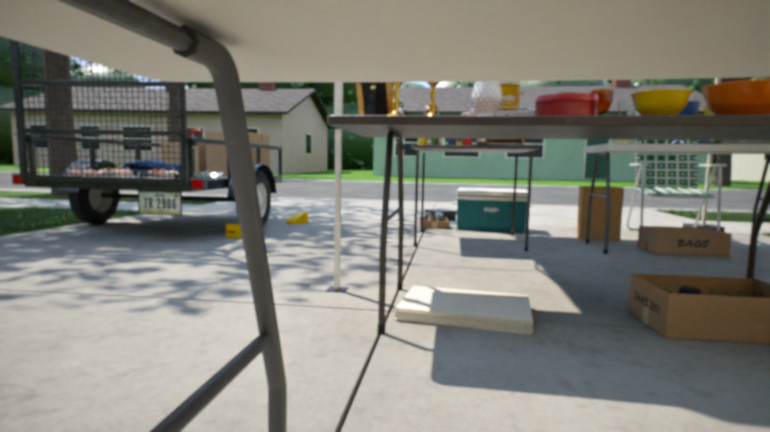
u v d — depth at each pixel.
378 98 1.839
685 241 3.358
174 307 1.959
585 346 1.622
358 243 3.576
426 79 0.615
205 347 1.548
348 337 1.654
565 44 0.430
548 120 1.475
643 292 1.891
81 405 1.185
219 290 2.222
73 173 3.441
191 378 1.330
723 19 0.358
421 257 3.088
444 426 1.110
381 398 1.233
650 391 1.313
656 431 1.117
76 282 2.331
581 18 0.355
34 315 1.845
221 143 3.774
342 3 0.329
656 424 1.147
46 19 0.392
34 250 3.102
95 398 1.219
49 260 2.813
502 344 1.620
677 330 1.713
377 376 1.358
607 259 3.153
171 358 1.461
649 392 1.307
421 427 1.103
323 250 3.267
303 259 2.954
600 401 1.248
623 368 1.455
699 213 4.377
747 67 0.526
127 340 1.602
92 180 3.398
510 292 2.282
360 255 3.115
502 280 2.516
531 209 6.644
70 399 1.214
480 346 1.597
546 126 1.504
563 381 1.356
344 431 1.081
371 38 0.419
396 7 0.335
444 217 4.838
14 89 3.404
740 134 1.767
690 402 1.260
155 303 2.010
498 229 4.376
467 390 1.286
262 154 4.845
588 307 2.070
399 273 2.273
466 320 1.770
